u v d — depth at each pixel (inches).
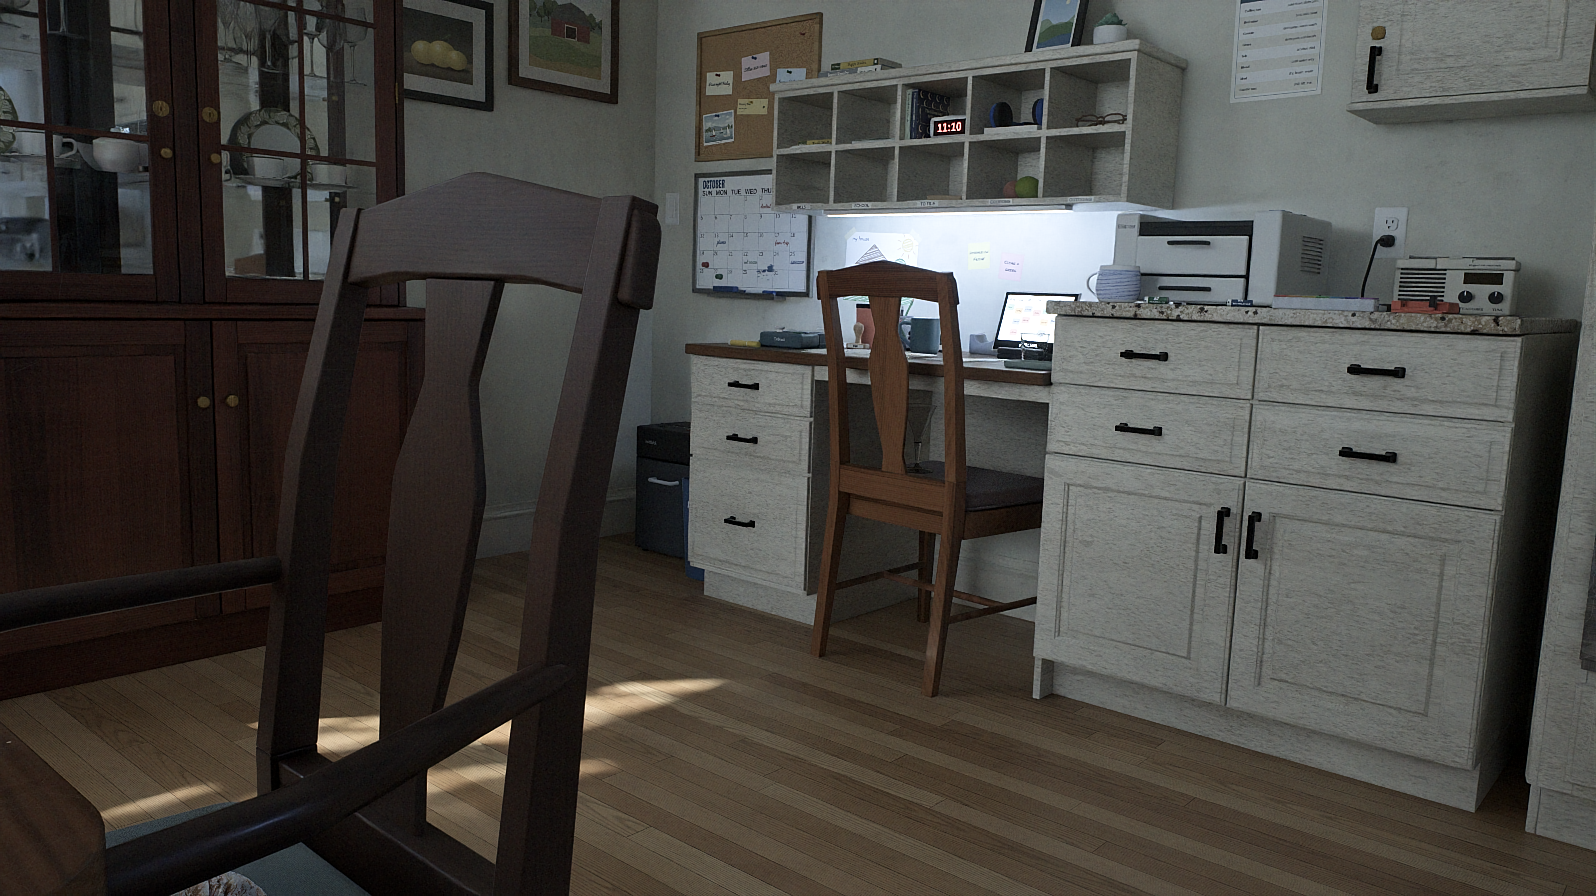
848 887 70.34
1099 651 99.29
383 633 36.21
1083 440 98.69
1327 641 86.79
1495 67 89.42
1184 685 94.46
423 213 36.35
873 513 112.34
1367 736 85.40
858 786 84.77
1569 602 75.92
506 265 32.94
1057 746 93.68
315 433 38.86
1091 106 119.24
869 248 141.48
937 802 82.56
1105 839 77.79
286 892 32.91
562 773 29.97
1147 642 96.36
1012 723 98.40
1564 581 76.01
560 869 30.29
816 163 141.75
